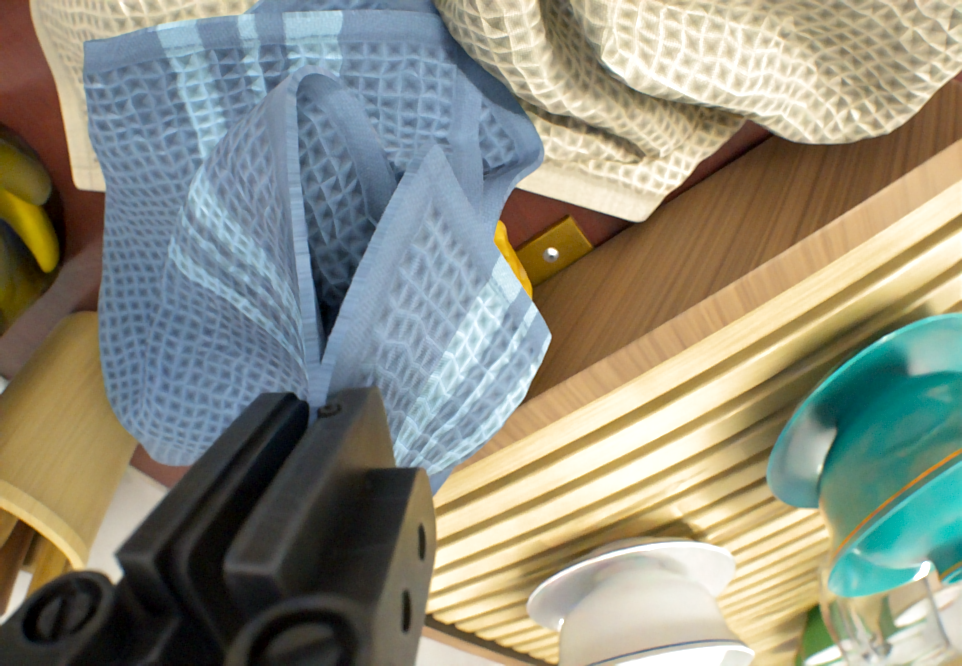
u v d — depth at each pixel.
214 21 0.099
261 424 0.066
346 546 0.054
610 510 0.222
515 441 0.177
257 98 0.127
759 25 0.096
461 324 0.118
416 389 0.112
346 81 0.129
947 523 0.115
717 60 0.101
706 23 0.097
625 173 0.172
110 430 0.184
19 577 0.197
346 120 0.124
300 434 0.074
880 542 0.130
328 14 0.108
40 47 0.134
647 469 0.204
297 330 0.134
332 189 0.129
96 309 0.209
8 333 0.215
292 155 0.088
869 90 0.102
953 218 0.137
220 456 0.059
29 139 0.155
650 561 0.236
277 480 0.055
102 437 0.178
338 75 0.127
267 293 0.139
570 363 0.164
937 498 0.114
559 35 0.117
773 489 0.183
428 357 0.111
